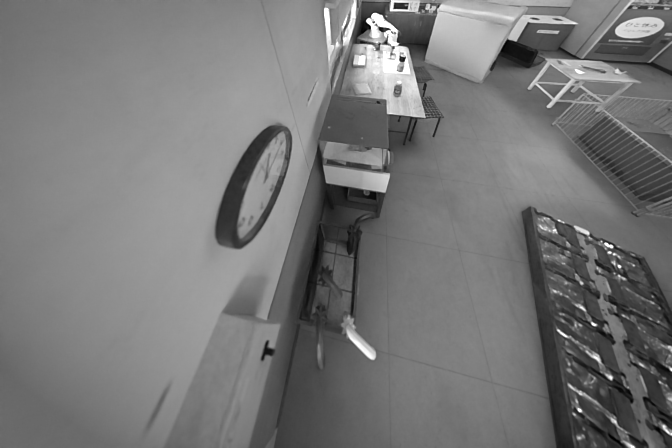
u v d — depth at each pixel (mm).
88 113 203
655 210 1491
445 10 2728
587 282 1117
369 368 962
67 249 195
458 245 1340
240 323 415
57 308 191
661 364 897
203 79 340
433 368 959
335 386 924
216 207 393
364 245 1348
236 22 412
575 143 1981
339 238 1382
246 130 473
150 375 286
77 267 203
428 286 1185
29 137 168
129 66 235
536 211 1399
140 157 253
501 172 1750
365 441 822
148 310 277
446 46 2926
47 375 188
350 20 2878
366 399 897
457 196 1593
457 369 956
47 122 177
